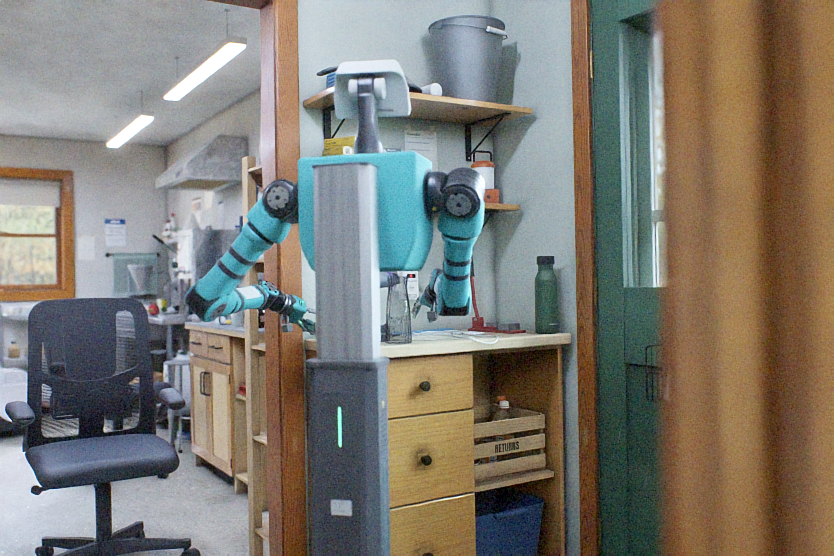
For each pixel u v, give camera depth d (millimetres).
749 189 456
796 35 442
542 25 2790
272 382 2619
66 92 5203
